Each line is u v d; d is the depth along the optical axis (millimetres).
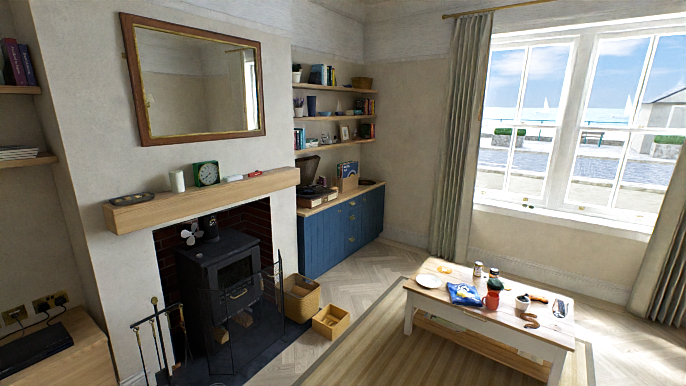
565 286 3039
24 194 1570
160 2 1602
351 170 3493
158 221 1646
